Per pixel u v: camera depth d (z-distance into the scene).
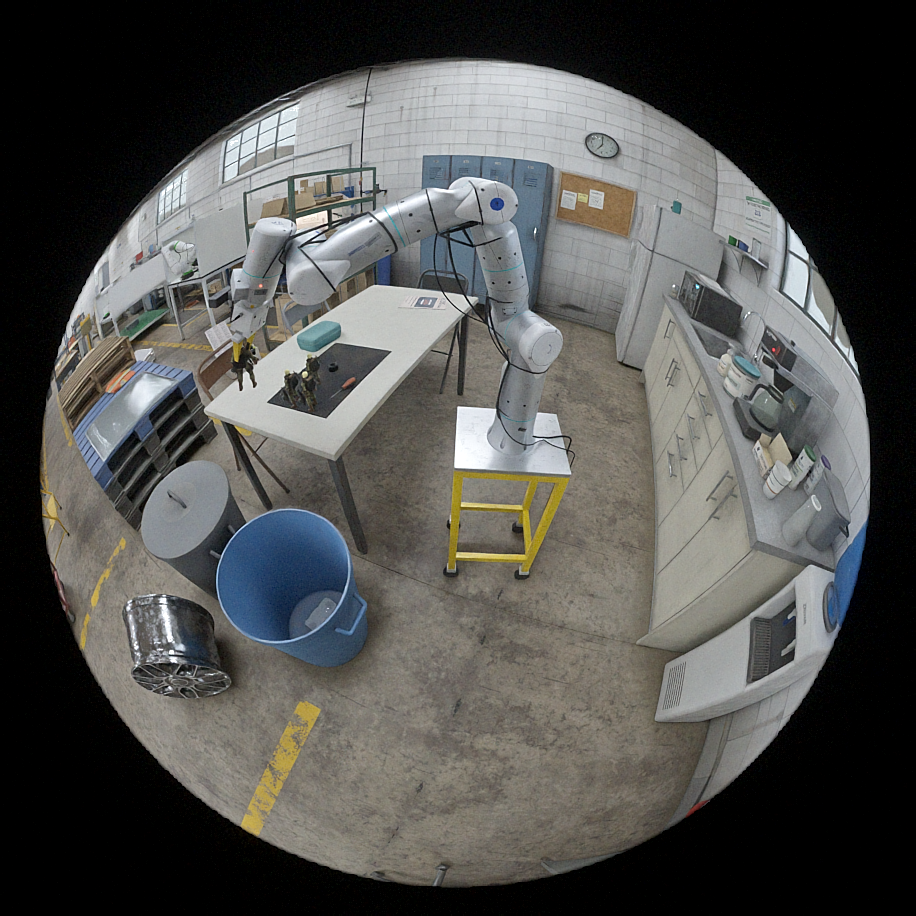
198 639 0.957
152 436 1.599
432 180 2.532
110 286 2.612
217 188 3.171
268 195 3.316
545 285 3.449
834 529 0.551
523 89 1.608
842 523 0.512
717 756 0.725
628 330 2.774
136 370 1.890
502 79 1.522
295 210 1.882
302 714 1.100
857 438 0.513
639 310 2.593
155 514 1.008
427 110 2.113
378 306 1.887
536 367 0.864
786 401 0.920
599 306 3.377
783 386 0.824
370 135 2.484
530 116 1.936
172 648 0.815
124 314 5.185
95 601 1.117
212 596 1.275
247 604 1.058
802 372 0.693
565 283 3.343
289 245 0.564
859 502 0.471
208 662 0.924
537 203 2.437
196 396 1.910
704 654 0.978
